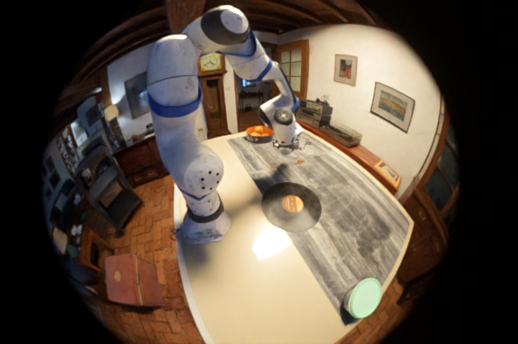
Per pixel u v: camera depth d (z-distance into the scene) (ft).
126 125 4.673
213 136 7.180
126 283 1.313
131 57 2.283
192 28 0.335
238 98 14.949
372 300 0.456
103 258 2.240
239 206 1.933
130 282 1.393
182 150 0.734
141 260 2.251
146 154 5.088
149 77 0.423
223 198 2.057
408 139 1.777
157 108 0.535
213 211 1.309
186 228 1.405
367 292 0.572
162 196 5.241
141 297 1.321
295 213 1.784
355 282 0.874
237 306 0.900
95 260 1.894
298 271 1.176
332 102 4.366
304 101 4.589
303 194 2.044
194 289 1.015
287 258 1.316
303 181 2.283
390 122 2.262
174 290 2.391
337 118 4.517
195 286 1.046
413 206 1.430
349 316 0.528
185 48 0.401
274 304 0.904
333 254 1.253
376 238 1.234
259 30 3.918
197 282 1.088
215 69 4.676
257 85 14.579
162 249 3.385
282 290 1.025
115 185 5.910
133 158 4.781
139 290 1.438
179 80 0.505
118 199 4.187
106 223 3.647
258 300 0.955
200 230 1.393
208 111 6.170
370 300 0.471
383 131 2.713
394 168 2.654
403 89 1.126
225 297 0.979
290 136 1.581
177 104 0.585
